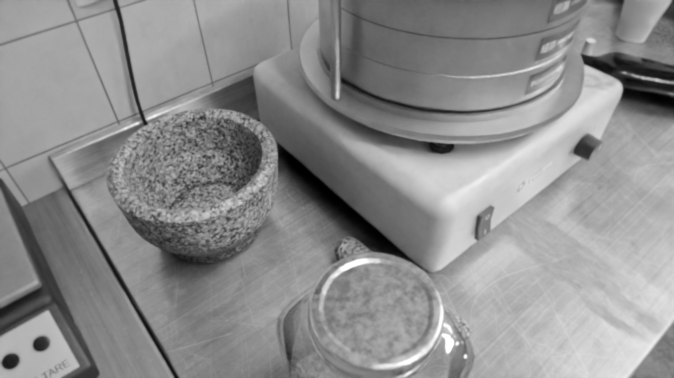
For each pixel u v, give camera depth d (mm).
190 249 511
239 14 705
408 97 490
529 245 591
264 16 735
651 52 915
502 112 494
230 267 573
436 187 475
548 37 450
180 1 636
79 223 624
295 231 611
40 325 451
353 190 573
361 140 531
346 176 571
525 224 615
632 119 768
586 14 1029
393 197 509
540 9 422
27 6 526
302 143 624
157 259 582
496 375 478
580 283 551
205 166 632
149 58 653
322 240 601
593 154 592
